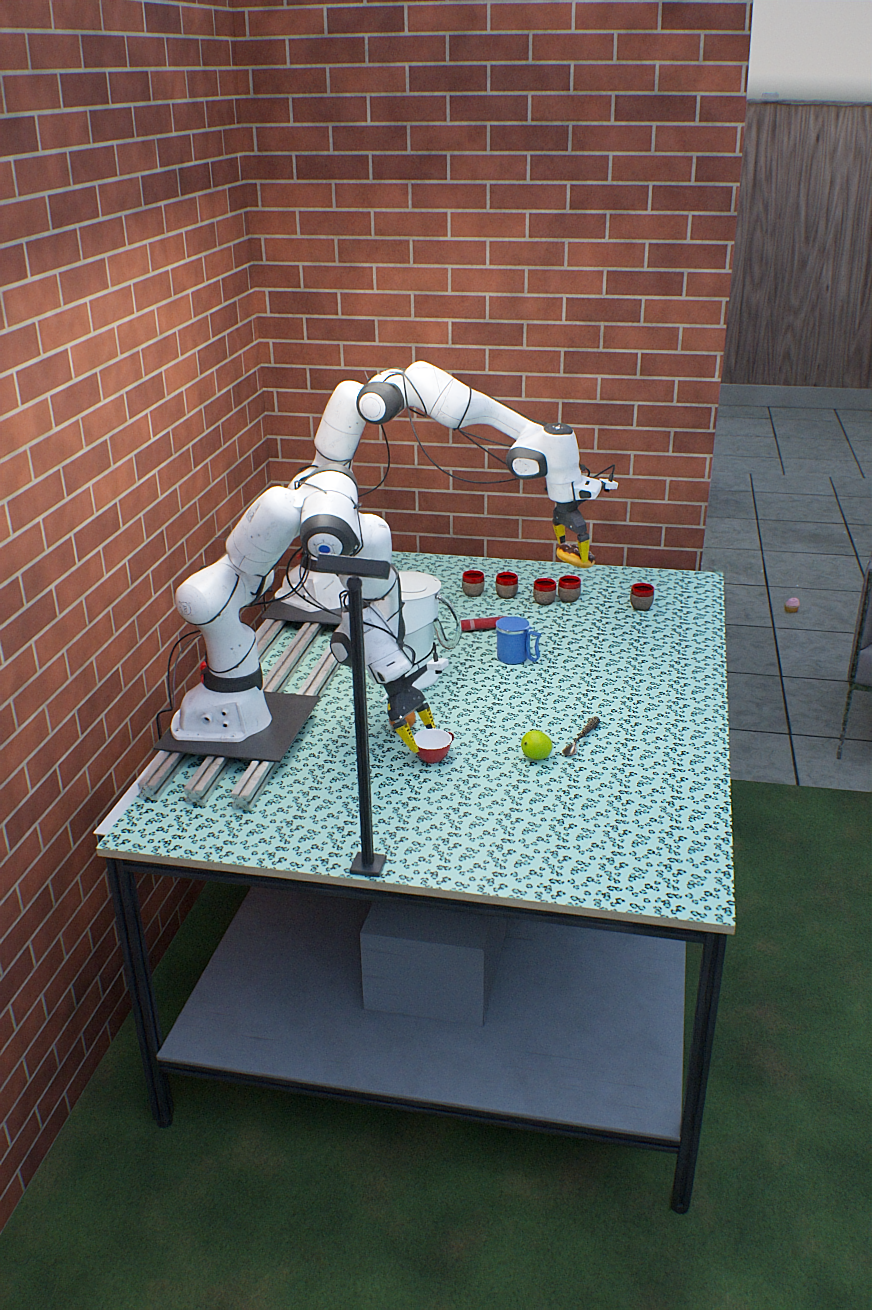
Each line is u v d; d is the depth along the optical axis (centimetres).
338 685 286.6
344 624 250.7
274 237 338.1
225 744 253.0
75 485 248.4
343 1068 249.7
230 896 338.9
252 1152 258.3
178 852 225.8
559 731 265.2
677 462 345.3
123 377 266.6
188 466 307.1
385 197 327.0
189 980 307.8
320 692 280.3
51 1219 242.6
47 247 229.5
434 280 334.8
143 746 292.5
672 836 228.4
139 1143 260.7
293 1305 225.1
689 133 304.5
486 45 304.1
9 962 236.5
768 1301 223.6
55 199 230.8
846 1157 254.2
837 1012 294.1
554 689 283.3
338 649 254.9
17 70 212.2
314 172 327.5
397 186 325.0
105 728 271.0
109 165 251.6
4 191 212.6
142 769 293.0
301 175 328.6
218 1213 244.2
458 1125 264.3
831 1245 234.3
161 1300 225.9
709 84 298.1
